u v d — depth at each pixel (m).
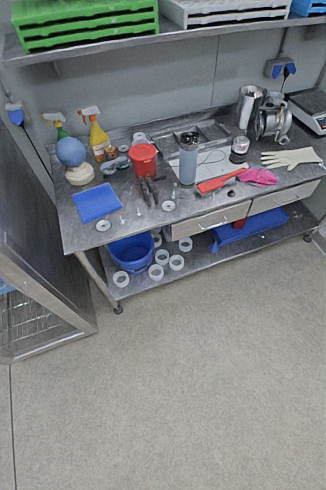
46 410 1.371
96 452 1.264
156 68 1.155
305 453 1.250
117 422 1.340
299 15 0.937
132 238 1.655
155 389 1.431
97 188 1.081
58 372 1.484
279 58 1.317
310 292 1.762
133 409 1.375
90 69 1.056
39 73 0.995
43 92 1.057
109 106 1.219
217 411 1.366
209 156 1.234
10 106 1.016
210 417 1.350
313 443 1.273
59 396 1.412
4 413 1.361
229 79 1.339
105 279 1.839
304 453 1.250
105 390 1.430
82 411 1.370
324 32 1.181
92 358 1.530
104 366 1.503
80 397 1.409
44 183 1.434
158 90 1.246
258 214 1.829
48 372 1.484
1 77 0.939
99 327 1.639
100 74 1.087
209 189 1.043
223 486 1.183
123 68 1.102
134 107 1.272
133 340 1.590
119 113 1.268
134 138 1.243
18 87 1.005
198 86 1.307
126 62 1.087
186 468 1.225
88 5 0.700
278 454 1.251
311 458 1.237
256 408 1.371
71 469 1.223
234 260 1.920
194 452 1.263
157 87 1.231
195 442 1.287
